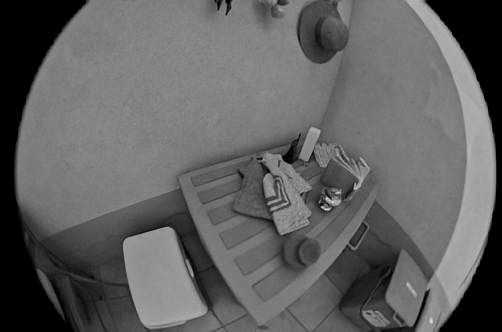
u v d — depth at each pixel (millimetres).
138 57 206
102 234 397
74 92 122
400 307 211
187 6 174
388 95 466
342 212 434
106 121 245
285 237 350
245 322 490
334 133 821
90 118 202
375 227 706
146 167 414
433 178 354
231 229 346
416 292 225
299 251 254
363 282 563
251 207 390
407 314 161
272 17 300
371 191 548
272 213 364
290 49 424
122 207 422
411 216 486
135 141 341
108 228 411
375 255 711
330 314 520
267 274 276
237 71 396
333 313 522
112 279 430
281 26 338
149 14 136
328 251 330
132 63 206
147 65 237
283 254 317
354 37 449
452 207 237
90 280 197
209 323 453
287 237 350
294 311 552
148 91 284
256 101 516
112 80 196
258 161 535
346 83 635
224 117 486
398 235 562
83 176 253
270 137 692
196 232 840
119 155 325
